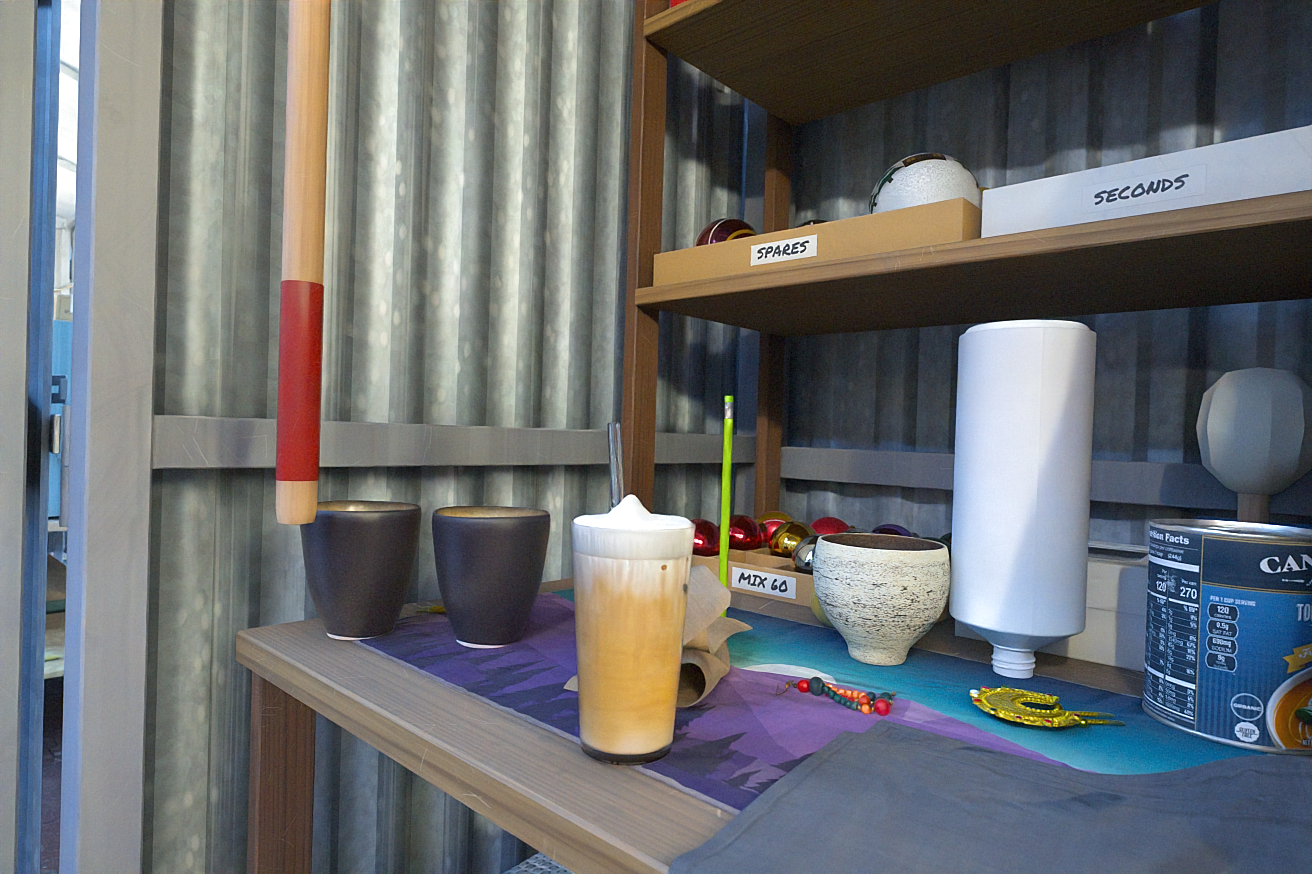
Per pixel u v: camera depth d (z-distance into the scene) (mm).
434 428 719
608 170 954
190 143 611
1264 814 291
